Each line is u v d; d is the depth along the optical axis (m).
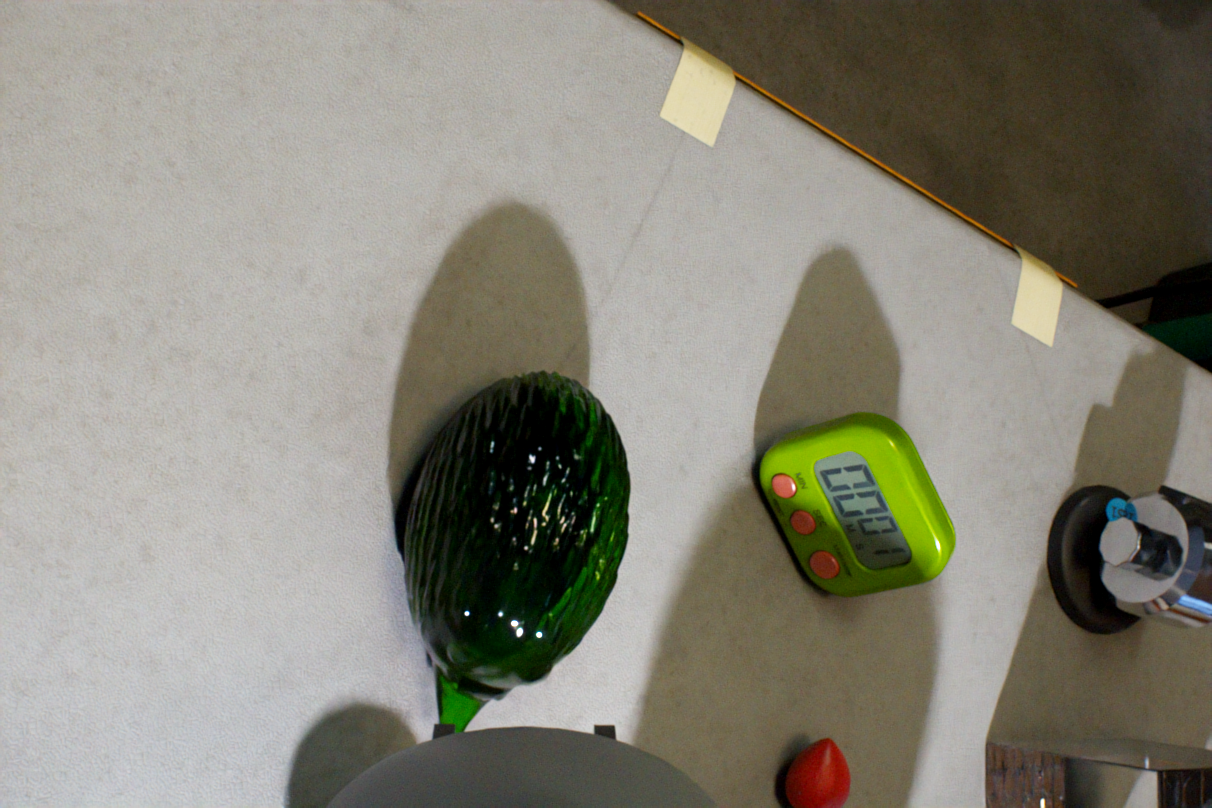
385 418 0.428
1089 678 0.564
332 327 0.423
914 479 0.455
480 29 0.458
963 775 0.527
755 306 0.502
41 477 0.379
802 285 0.513
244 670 0.400
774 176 0.512
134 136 0.400
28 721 0.371
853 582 0.483
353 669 0.416
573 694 0.450
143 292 0.397
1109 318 0.592
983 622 0.540
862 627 0.511
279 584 0.407
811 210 0.519
